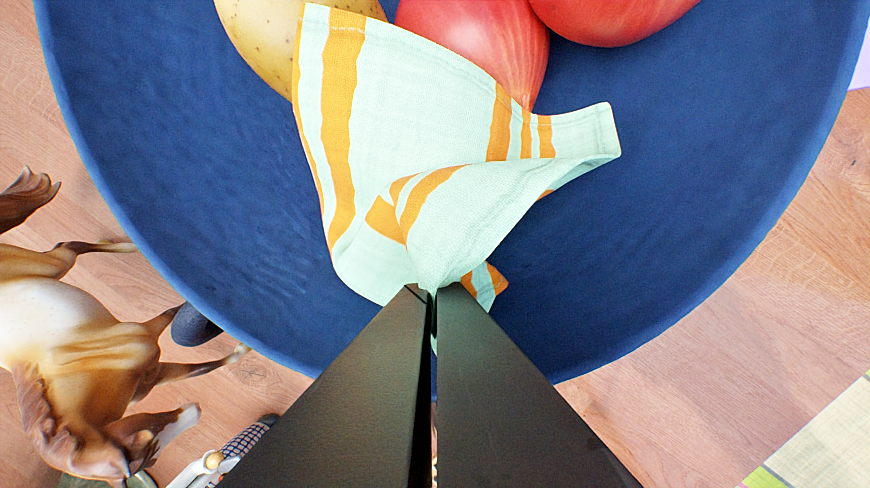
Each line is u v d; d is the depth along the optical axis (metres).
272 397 0.307
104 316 0.210
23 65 0.283
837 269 0.249
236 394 0.310
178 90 0.150
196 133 0.154
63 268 0.217
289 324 0.137
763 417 0.270
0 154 0.296
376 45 0.116
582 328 0.125
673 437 0.279
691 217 0.123
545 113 0.191
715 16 0.128
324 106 0.122
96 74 0.127
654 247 0.128
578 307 0.132
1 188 0.301
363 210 0.145
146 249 0.124
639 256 0.130
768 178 0.107
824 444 0.271
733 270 0.106
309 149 0.138
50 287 0.196
